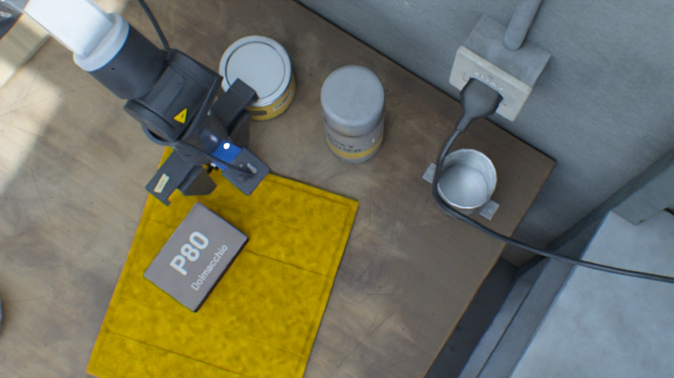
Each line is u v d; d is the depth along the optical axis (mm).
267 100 1328
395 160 1396
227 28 1426
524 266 2117
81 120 1401
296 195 1382
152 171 1389
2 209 1378
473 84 1129
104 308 1357
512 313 2075
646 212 1228
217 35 1424
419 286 1366
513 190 1391
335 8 1372
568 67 1091
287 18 1429
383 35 1356
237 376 1339
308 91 1411
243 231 1372
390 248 1375
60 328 1351
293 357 1344
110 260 1368
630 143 1185
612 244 1299
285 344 1347
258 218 1375
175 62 1142
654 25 897
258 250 1368
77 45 1077
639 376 1271
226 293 1358
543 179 1394
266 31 1426
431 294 1365
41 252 1369
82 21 1074
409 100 1411
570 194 1512
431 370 2211
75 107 1404
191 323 1350
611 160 1275
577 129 1246
